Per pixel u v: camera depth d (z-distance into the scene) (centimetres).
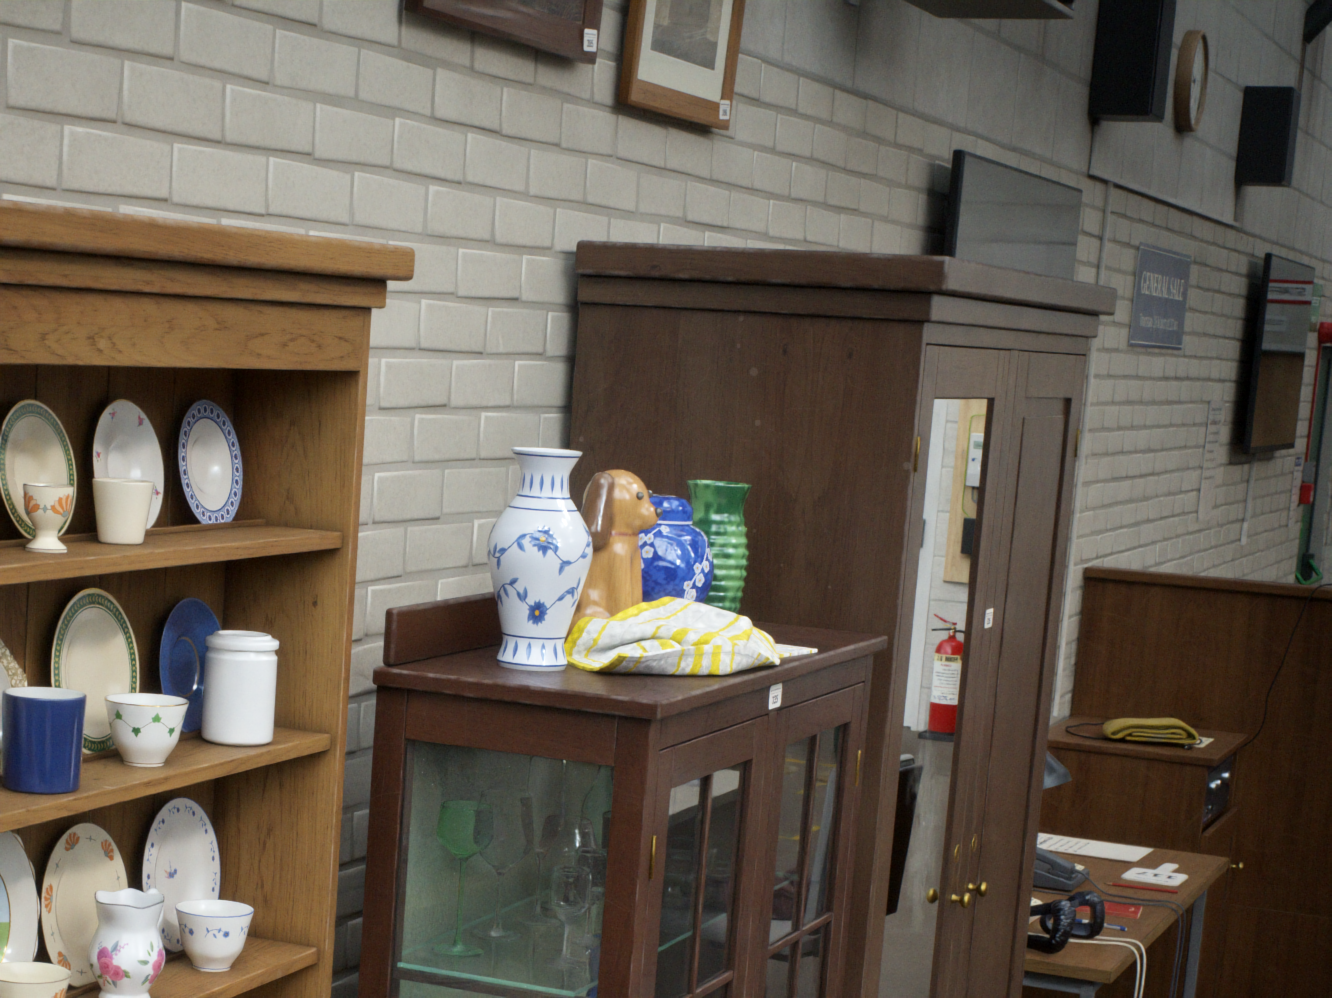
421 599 374.4
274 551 294.2
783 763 353.3
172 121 298.9
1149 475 864.4
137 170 293.7
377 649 363.7
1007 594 455.8
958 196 576.6
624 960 309.9
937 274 379.5
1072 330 468.1
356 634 357.3
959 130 601.0
